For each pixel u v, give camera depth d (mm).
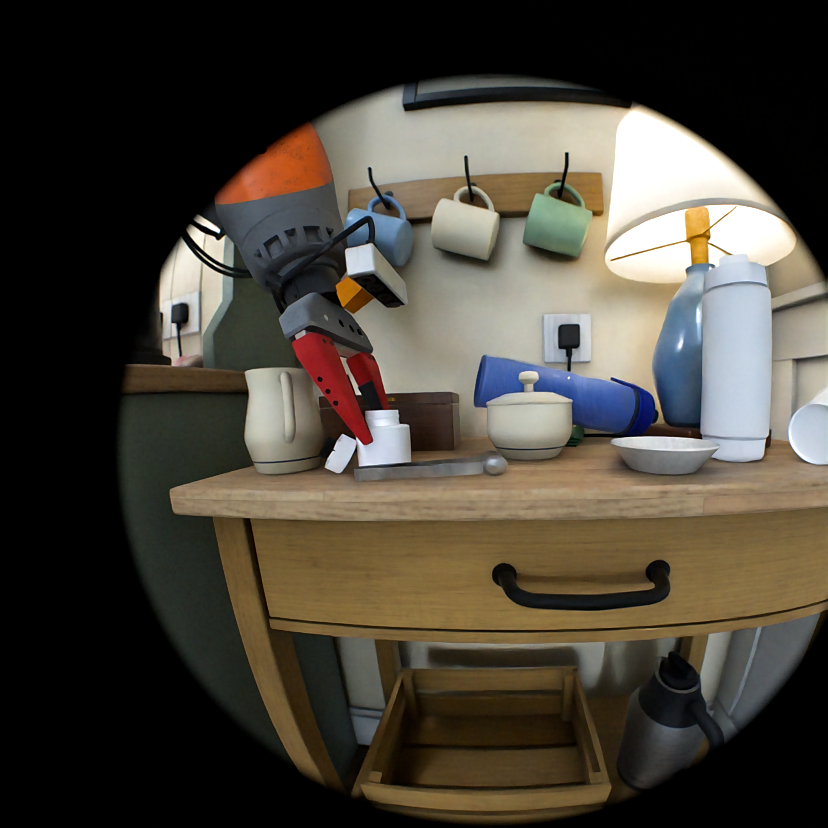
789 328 488
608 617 269
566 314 562
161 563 305
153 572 291
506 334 580
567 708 574
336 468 283
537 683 586
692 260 390
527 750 521
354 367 332
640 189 328
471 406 602
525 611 272
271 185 239
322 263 281
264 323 498
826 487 213
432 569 271
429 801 359
